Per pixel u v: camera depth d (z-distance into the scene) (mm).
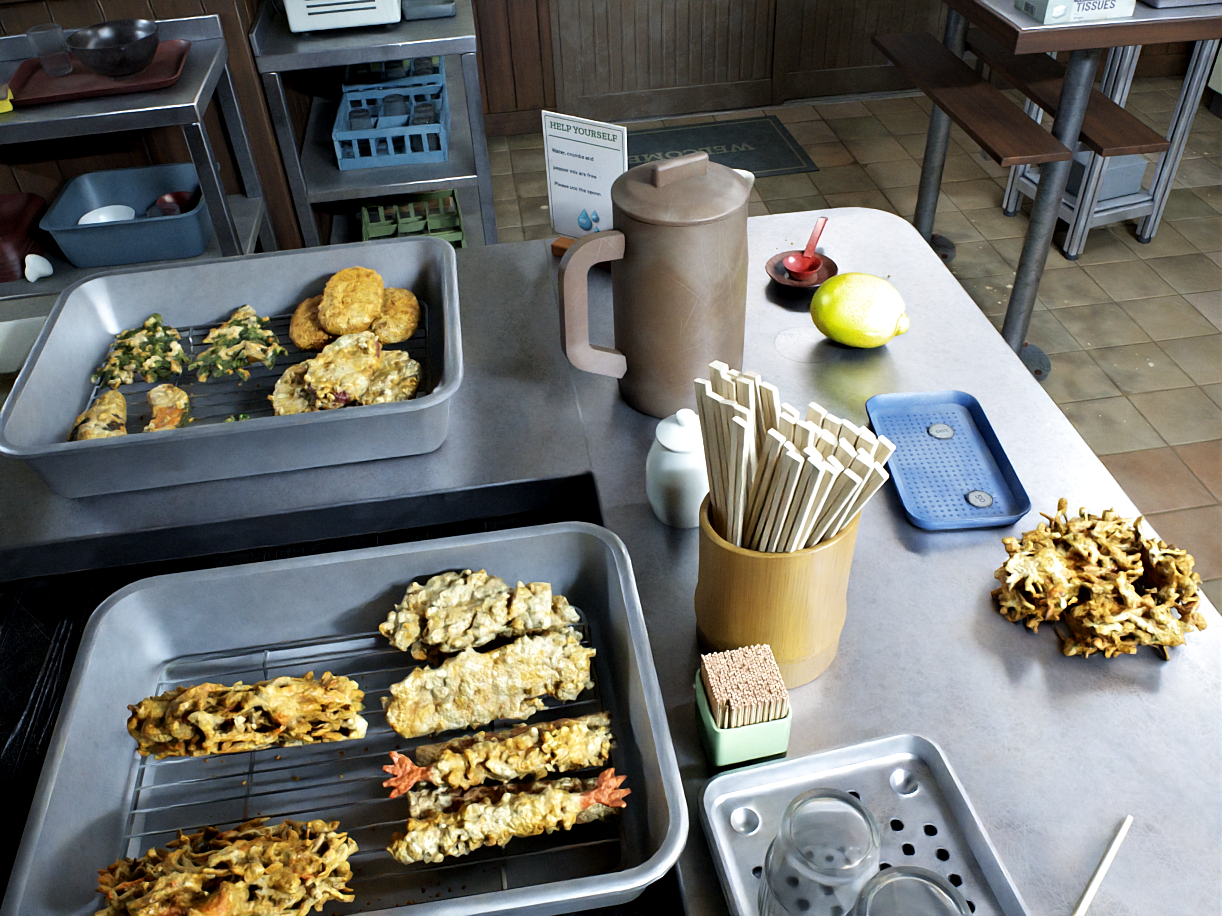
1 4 2049
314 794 699
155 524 856
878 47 2665
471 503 889
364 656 790
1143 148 2136
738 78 3833
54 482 855
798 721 685
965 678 706
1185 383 2505
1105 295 2821
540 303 1098
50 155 2265
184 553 876
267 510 864
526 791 647
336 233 2969
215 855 540
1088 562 739
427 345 1003
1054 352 2624
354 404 914
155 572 868
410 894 642
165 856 573
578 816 642
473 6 3491
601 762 662
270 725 620
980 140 2186
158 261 2148
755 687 628
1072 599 708
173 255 2139
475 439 926
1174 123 2801
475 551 774
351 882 625
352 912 632
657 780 623
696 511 809
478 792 647
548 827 619
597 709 719
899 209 3247
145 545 863
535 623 705
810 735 676
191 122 1891
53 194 2324
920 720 681
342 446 877
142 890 521
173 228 2090
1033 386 955
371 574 771
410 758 718
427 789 653
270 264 1044
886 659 721
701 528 657
